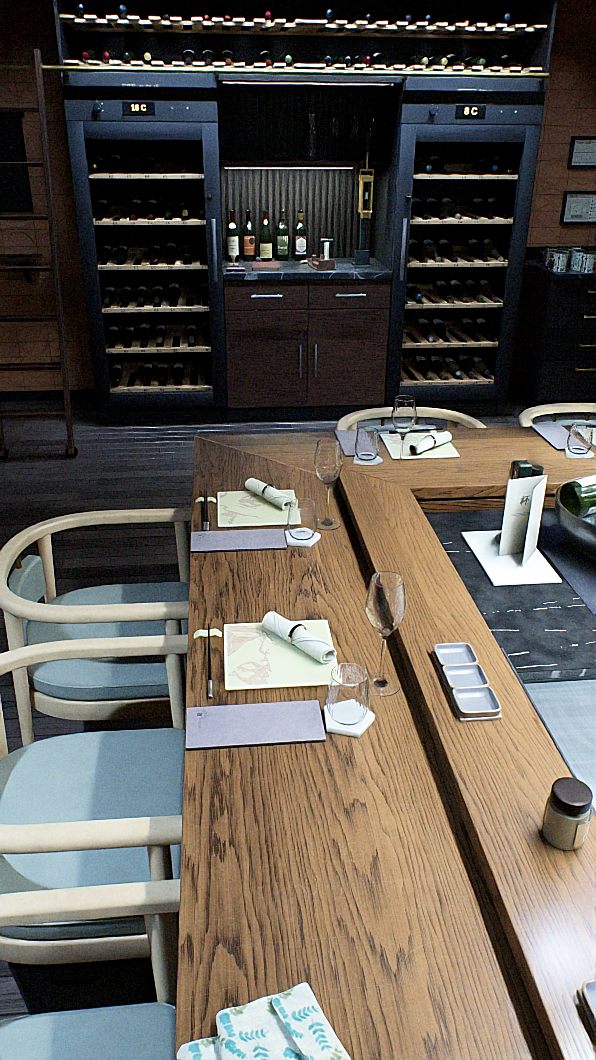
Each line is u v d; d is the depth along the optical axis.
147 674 2.048
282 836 1.186
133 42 4.641
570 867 1.085
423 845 1.173
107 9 4.559
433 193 5.153
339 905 1.082
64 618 1.884
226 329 4.854
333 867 1.137
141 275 5.191
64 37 4.233
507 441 2.684
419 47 4.802
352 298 4.850
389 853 1.160
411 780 1.290
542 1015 0.918
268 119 4.874
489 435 2.735
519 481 1.933
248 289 4.764
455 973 0.996
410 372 5.636
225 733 1.377
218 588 1.819
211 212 4.546
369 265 4.968
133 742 1.819
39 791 1.683
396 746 1.360
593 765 1.401
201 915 1.067
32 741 2.119
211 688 1.484
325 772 1.304
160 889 1.204
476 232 5.288
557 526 2.176
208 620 1.701
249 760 1.328
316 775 1.298
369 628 1.679
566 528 1.943
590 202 5.310
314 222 5.177
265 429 5.035
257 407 5.152
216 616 1.715
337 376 5.054
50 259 5.131
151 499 4.082
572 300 4.987
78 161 4.363
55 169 4.907
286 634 1.589
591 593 1.864
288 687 1.501
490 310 5.362
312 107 4.870
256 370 4.984
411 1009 0.955
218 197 4.515
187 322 5.352
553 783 1.107
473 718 1.348
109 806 1.647
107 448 4.718
